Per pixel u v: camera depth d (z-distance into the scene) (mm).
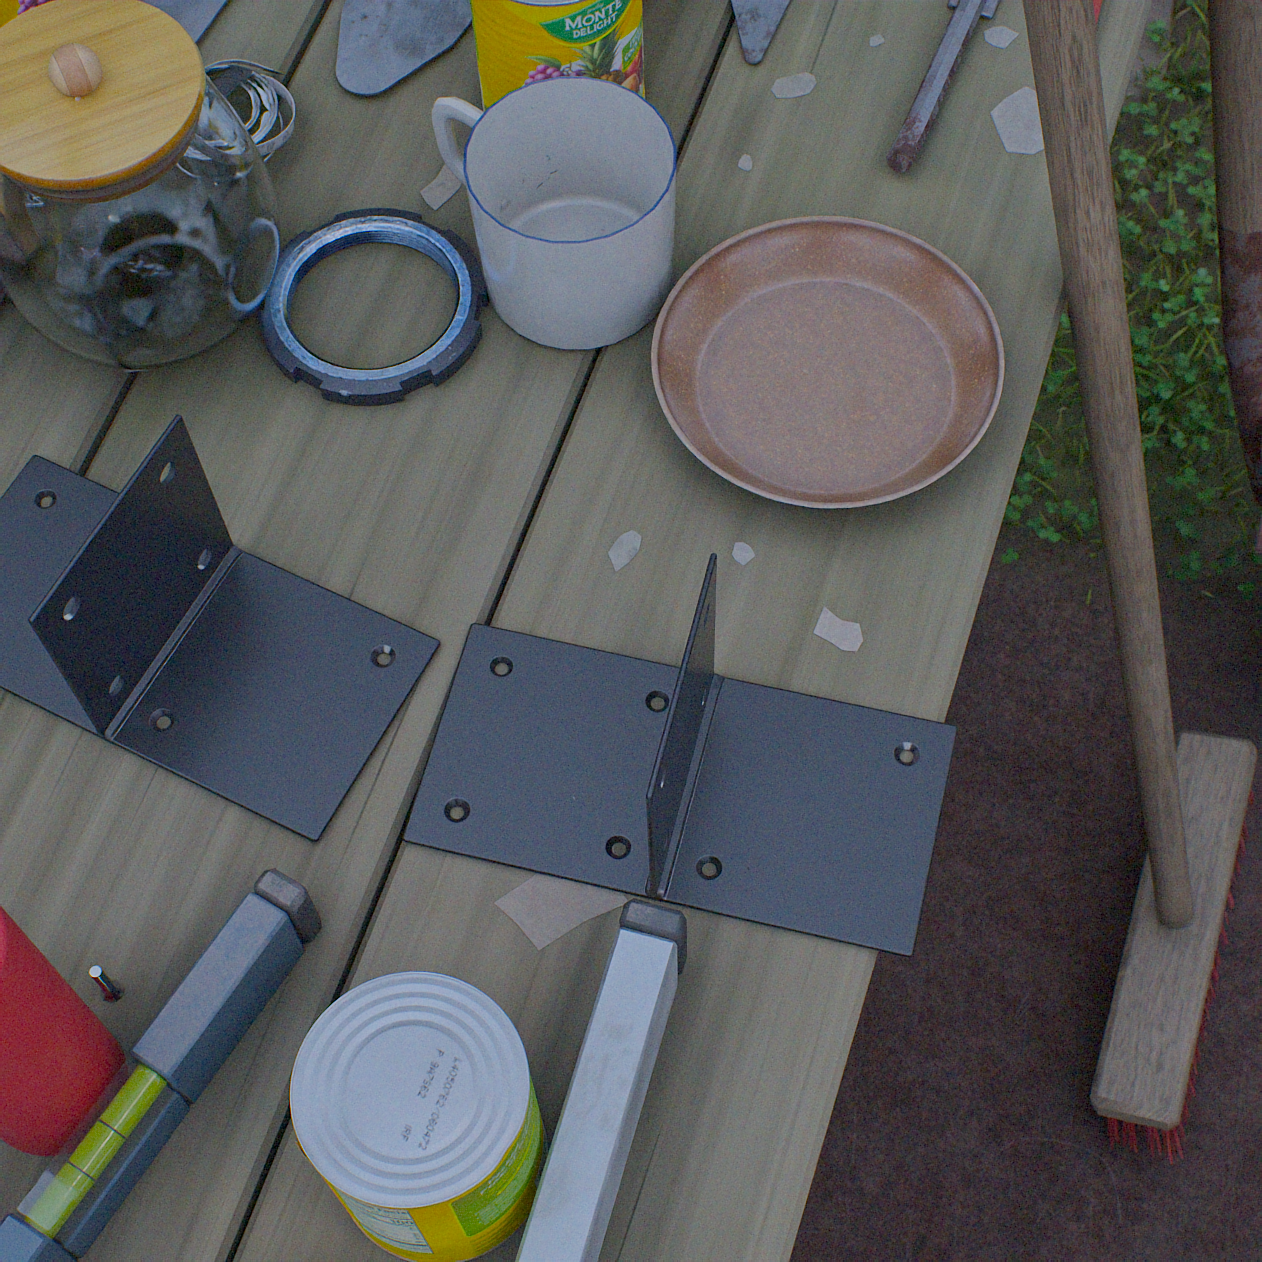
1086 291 891
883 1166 1519
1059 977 1580
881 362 897
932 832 799
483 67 929
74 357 912
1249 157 1209
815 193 944
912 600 849
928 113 950
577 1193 694
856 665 836
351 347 911
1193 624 1716
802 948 783
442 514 872
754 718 823
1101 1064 1446
